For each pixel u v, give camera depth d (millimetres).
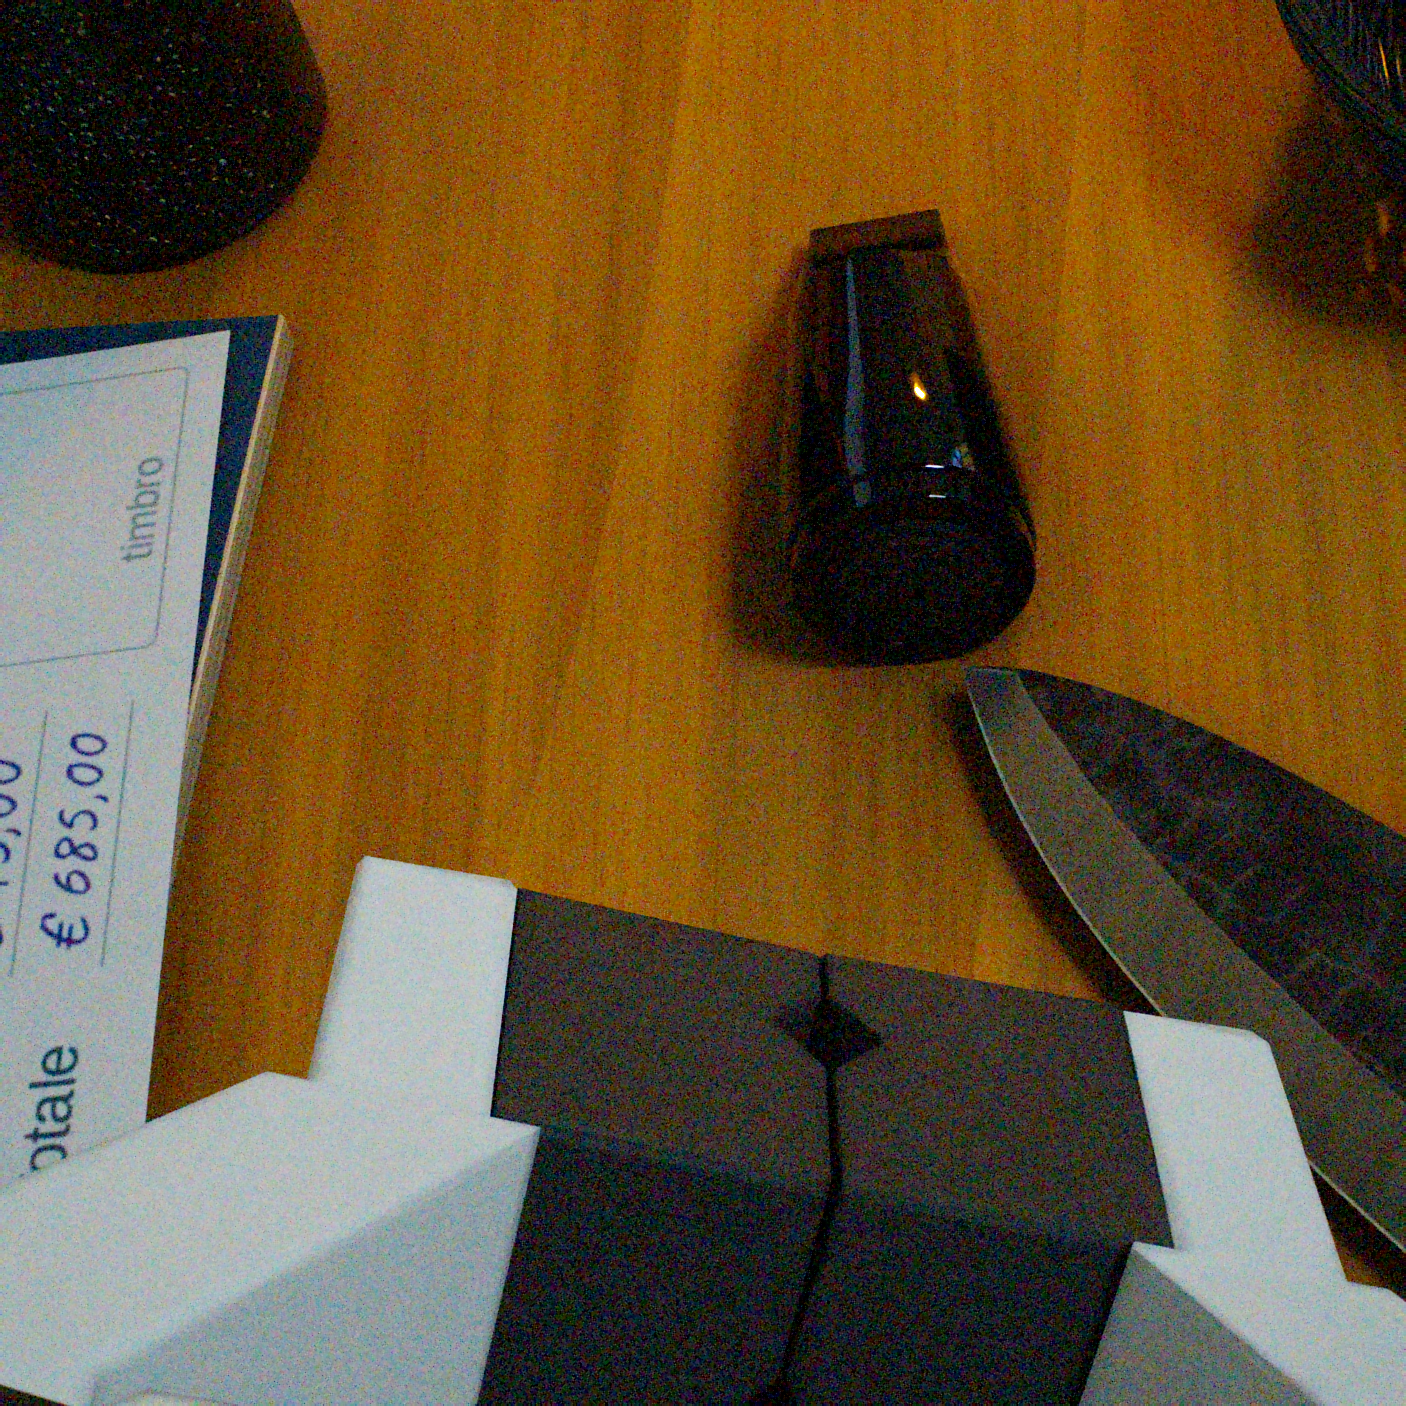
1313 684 565
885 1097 94
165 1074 563
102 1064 555
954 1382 91
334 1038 90
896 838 563
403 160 681
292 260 670
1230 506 590
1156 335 616
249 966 573
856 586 564
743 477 615
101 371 649
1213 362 610
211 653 607
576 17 696
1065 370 616
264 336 647
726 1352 91
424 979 94
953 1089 95
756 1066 94
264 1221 79
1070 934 546
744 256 647
